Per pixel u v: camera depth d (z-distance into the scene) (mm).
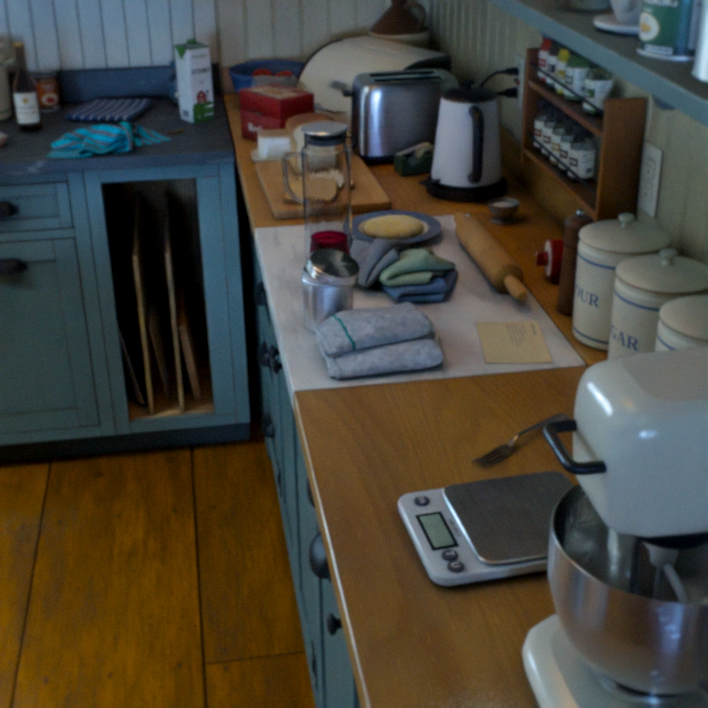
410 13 3181
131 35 3217
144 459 3186
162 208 3455
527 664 1066
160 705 2309
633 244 1655
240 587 2656
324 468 1433
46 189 2780
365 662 1107
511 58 2546
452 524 1285
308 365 1699
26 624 2546
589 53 1360
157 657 2440
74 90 3245
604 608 918
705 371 908
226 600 2613
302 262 2085
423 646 1127
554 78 2076
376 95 2570
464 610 1177
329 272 1751
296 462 2196
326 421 1543
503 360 1704
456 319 1844
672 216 1766
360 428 1524
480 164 2300
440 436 1502
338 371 1646
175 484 3066
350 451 1470
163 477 3099
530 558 1219
